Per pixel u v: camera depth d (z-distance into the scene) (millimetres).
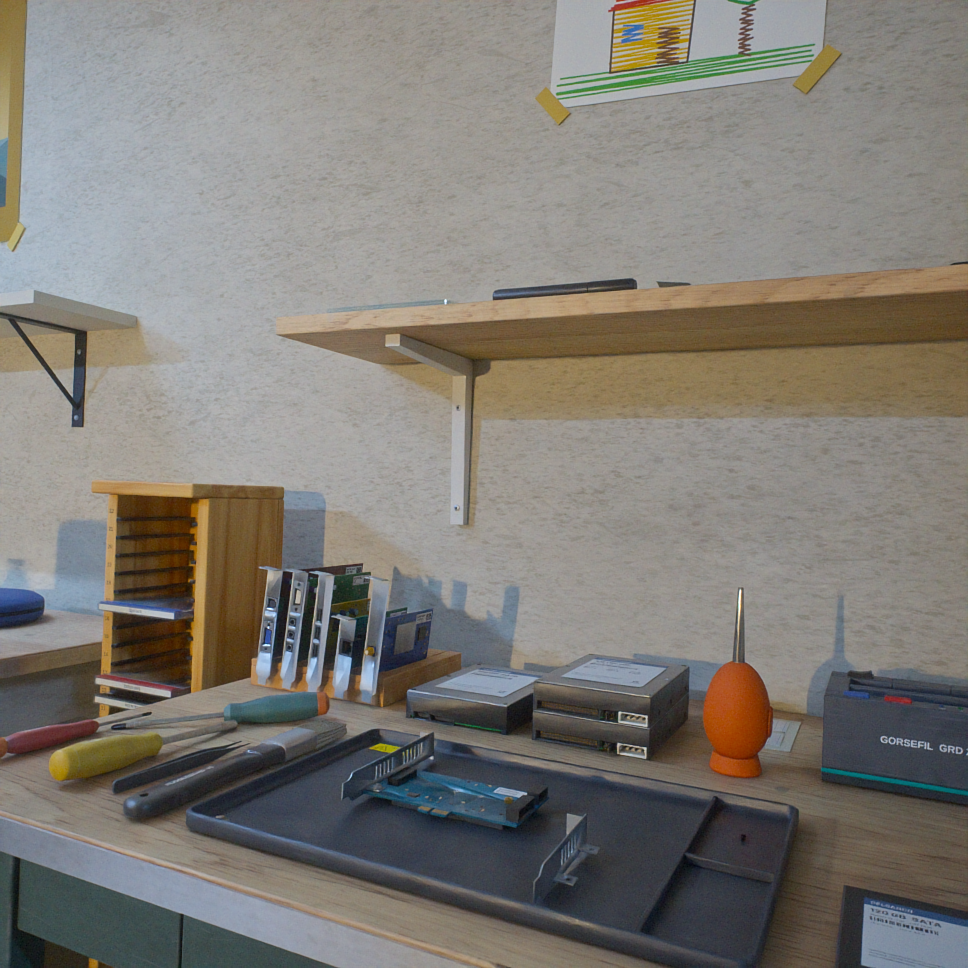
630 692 672
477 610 995
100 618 1240
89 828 492
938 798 586
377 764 562
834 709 617
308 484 1111
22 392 1373
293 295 1130
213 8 1209
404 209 1056
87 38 1327
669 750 688
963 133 785
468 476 1002
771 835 511
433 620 1021
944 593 782
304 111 1131
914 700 637
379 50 1080
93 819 506
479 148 1011
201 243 1207
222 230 1190
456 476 996
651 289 709
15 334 1359
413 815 522
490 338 861
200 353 1202
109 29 1305
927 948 377
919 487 793
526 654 966
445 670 904
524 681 807
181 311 1221
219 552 939
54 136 1355
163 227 1242
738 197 875
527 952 376
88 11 1328
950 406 784
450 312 794
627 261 926
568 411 952
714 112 888
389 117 1070
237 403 1169
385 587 782
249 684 863
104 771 579
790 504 844
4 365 1395
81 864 478
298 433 1120
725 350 876
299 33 1138
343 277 1095
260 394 1151
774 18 861
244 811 519
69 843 482
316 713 732
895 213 809
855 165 826
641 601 908
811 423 837
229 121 1190
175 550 1065
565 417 953
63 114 1347
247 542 980
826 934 401
